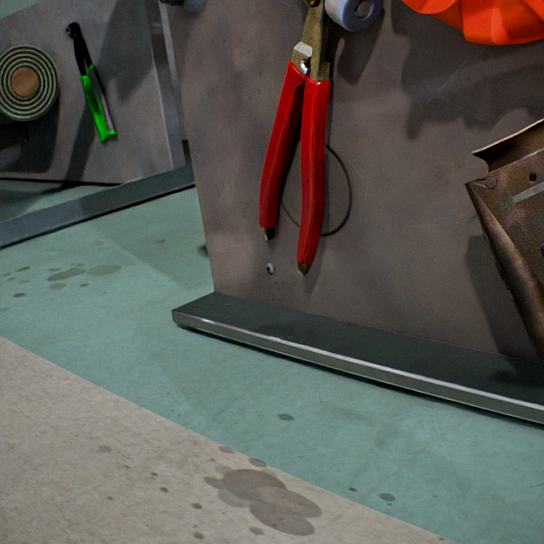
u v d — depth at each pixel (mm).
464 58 406
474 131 417
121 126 1311
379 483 372
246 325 564
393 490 364
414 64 433
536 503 330
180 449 436
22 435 476
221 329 576
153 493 392
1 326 703
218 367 544
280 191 553
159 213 1106
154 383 532
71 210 1106
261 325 559
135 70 1228
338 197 512
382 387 476
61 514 380
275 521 354
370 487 370
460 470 370
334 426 437
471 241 443
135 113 1266
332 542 331
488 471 364
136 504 383
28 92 1384
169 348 593
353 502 360
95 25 1278
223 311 601
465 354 458
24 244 1045
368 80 462
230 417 467
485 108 407
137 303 714
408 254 482
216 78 566
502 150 379
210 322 585
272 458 412
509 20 337
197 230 966
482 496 345
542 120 362
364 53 457
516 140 372
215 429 454
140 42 1195
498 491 346
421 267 478
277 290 591
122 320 673
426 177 453
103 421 483
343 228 518
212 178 608
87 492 399
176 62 596
